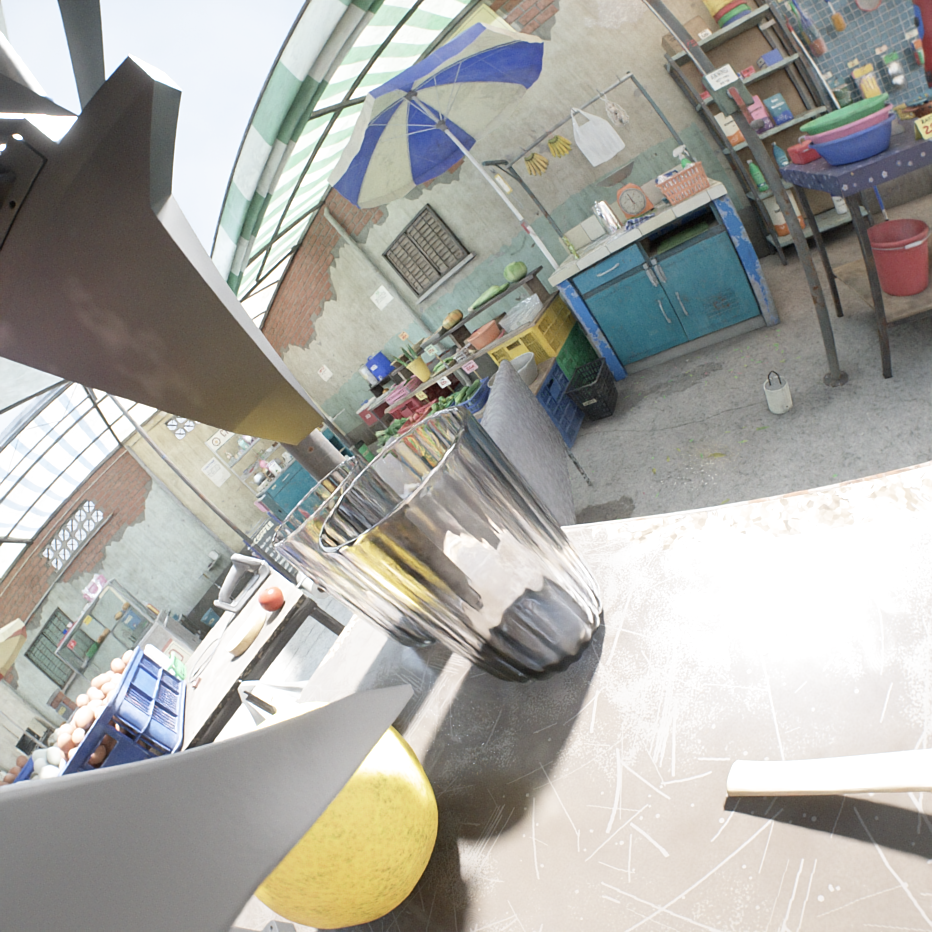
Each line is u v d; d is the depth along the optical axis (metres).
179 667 0.875
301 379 6.191
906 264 0.518
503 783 0.100
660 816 0.062
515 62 1.448
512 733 0.116
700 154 1.688
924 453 0.511
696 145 1.656
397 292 3.846
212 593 4.649
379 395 5.051
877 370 0.779
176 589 4.307
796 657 0.069
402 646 0.201
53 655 2.760
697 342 1.751
